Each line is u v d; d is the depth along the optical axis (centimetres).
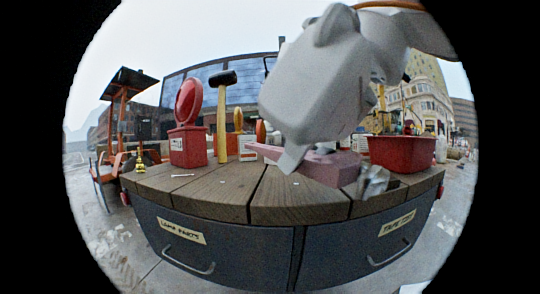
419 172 17.2
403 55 5.2
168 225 17.7
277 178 26.9
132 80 87.6
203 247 17.3
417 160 17.1
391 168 23.1
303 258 16.0
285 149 11.8
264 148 20.6
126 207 75.0
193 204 16.5
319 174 11.0
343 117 8.4
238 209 15.9
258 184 25.6
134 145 134.5
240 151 46.9
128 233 43.4
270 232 15.9
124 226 47.3
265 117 6.8
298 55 5.0
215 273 18.1
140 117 114.4
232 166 39.2
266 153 20.1
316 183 22.7
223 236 16.6
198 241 17.2
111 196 75.8
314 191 19.2
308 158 12.5
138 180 19.2
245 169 35.3
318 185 21.6
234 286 18.2
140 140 125.4
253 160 48.8
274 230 15.8
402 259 26.5
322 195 17.4
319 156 12.9
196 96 34.4
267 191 20.2
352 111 9.6
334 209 15.0
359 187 7.3
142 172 25.0
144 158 113.1
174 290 22.1
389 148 23.5
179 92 37.2
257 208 15.7
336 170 9.3
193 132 35.4
